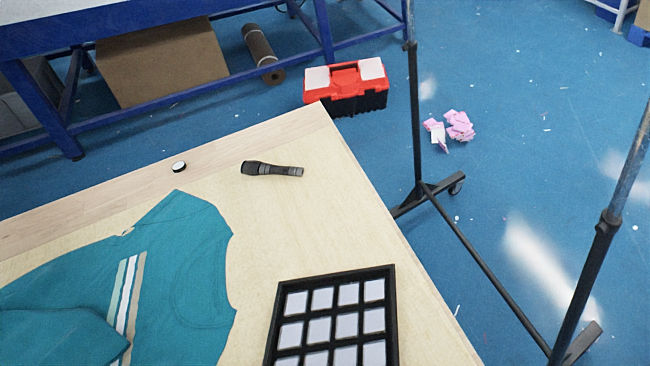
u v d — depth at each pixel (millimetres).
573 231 1741
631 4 3347
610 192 1918
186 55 2409
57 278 774
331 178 993
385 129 2272
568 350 1257
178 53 2376
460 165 2052
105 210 913
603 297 1510
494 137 2225
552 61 2885
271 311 734
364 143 2178
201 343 688
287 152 1065
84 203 928
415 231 1735
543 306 1481
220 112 2383
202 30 2446
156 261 809
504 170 2026
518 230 1743
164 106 2425
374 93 2290
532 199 1880
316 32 2827
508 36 3188
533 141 2202
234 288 768
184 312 729
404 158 2089
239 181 983
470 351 685
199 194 949
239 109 2408
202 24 2512
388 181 1962
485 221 1779
